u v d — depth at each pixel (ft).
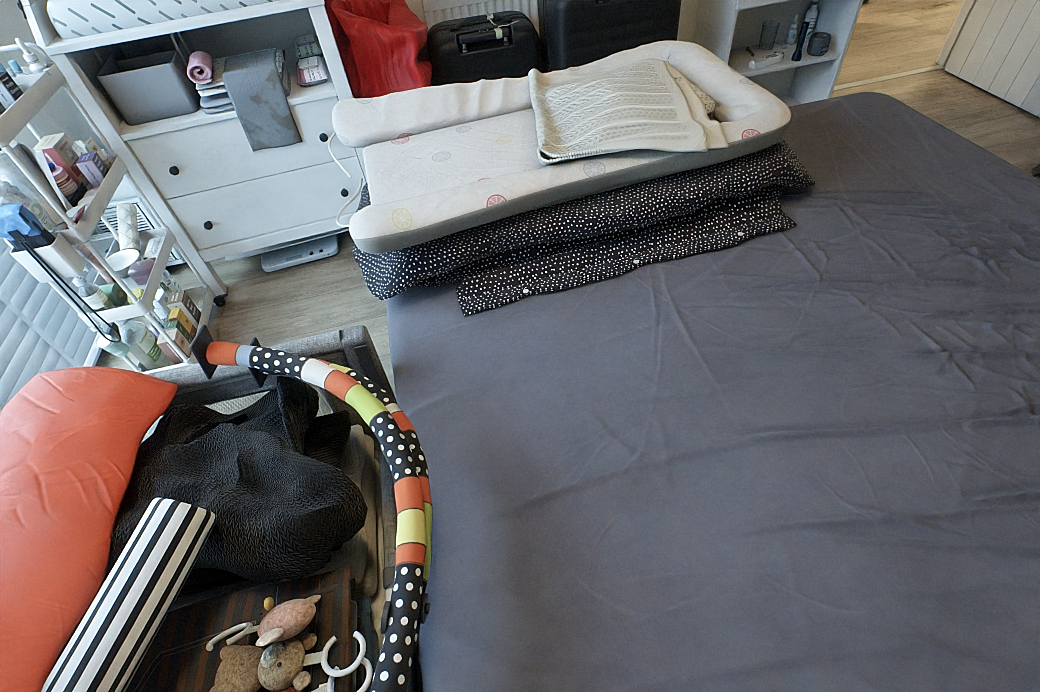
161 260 5.430
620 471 2.624
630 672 2.072
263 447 2.500
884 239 3.628
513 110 4.358
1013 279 3.288
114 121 5.150
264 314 6.396
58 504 2.136
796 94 8.400
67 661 1.753
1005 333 3.016
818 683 1.992
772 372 2.966
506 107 4.330
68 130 6.689
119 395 2.619
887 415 2.722
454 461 2.751
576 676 2.076
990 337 3.000
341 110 4.203
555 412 2.900
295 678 2.009
